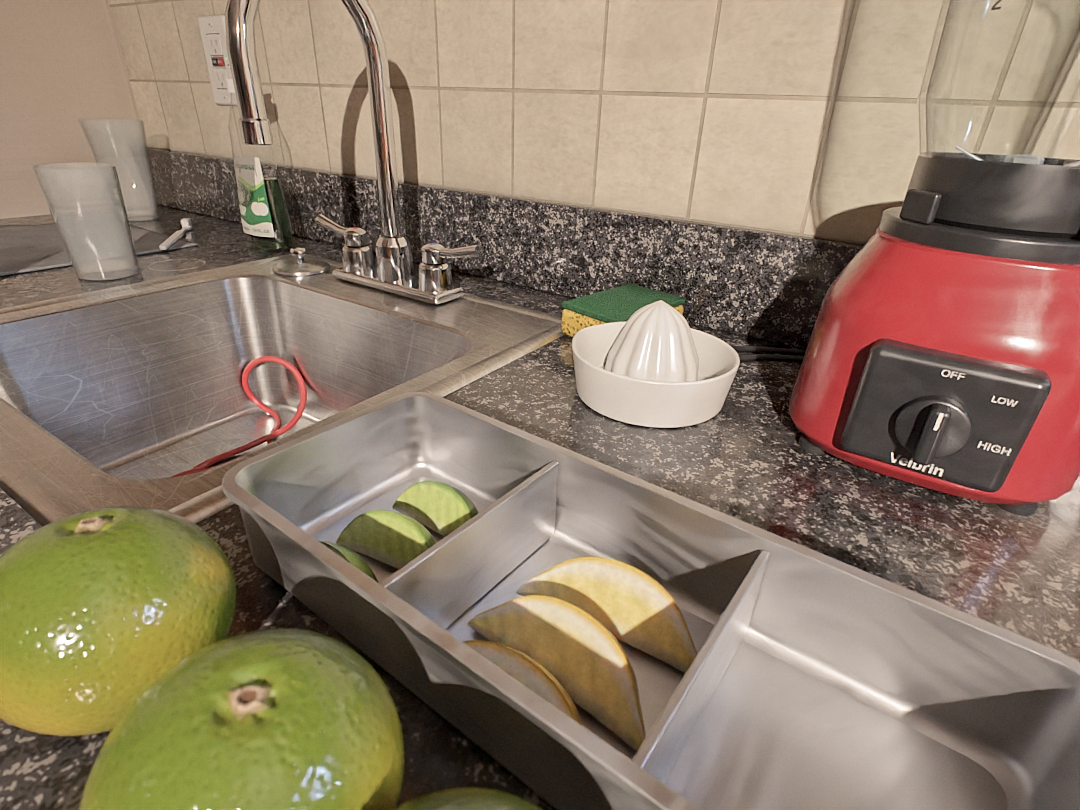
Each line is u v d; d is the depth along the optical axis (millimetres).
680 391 378
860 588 206
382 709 153
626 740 195
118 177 1074
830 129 474
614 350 426
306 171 834
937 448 293
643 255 595
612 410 401
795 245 511
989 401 288
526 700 157
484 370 467
